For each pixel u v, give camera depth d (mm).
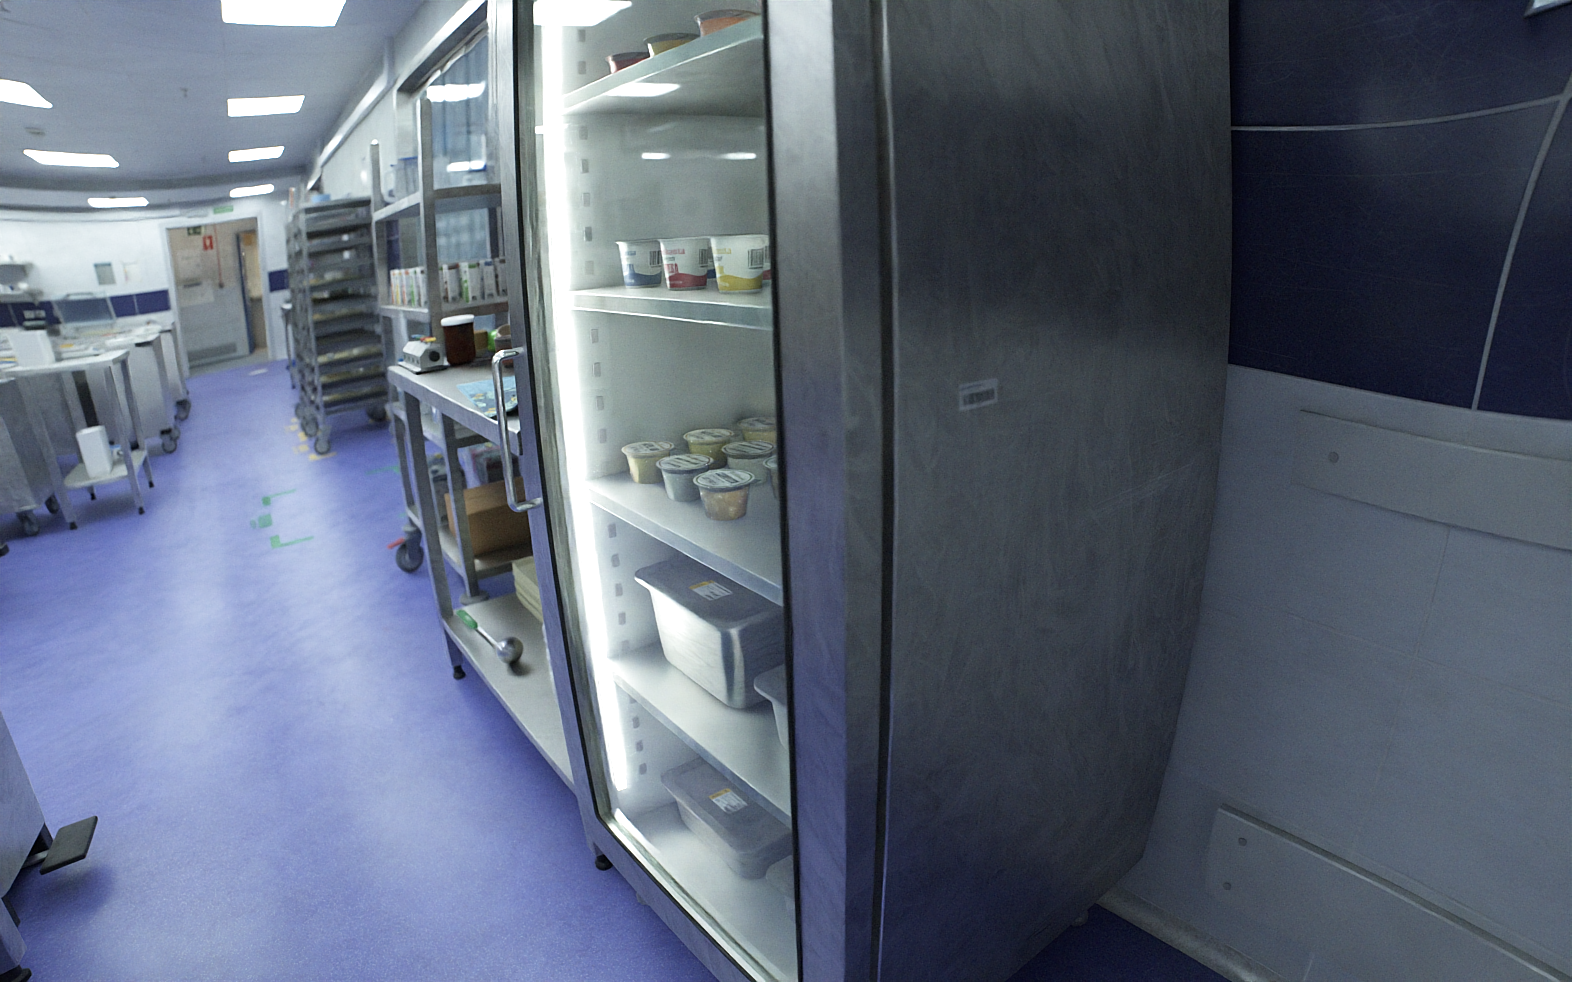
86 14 3373
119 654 2316
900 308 614
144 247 9098
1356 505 913
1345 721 966
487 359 1910
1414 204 773
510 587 2873
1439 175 747
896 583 681
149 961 1216
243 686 2157
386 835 1590
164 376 5429
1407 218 783
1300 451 955
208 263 10938
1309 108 838
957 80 598
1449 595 828
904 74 564
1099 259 765
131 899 1345
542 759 1899
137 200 8437
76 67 4084
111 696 2063
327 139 7029
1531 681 775
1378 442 861
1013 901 987
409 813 1671
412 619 2627
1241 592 1083
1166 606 1040
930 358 645
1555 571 740
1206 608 1137
